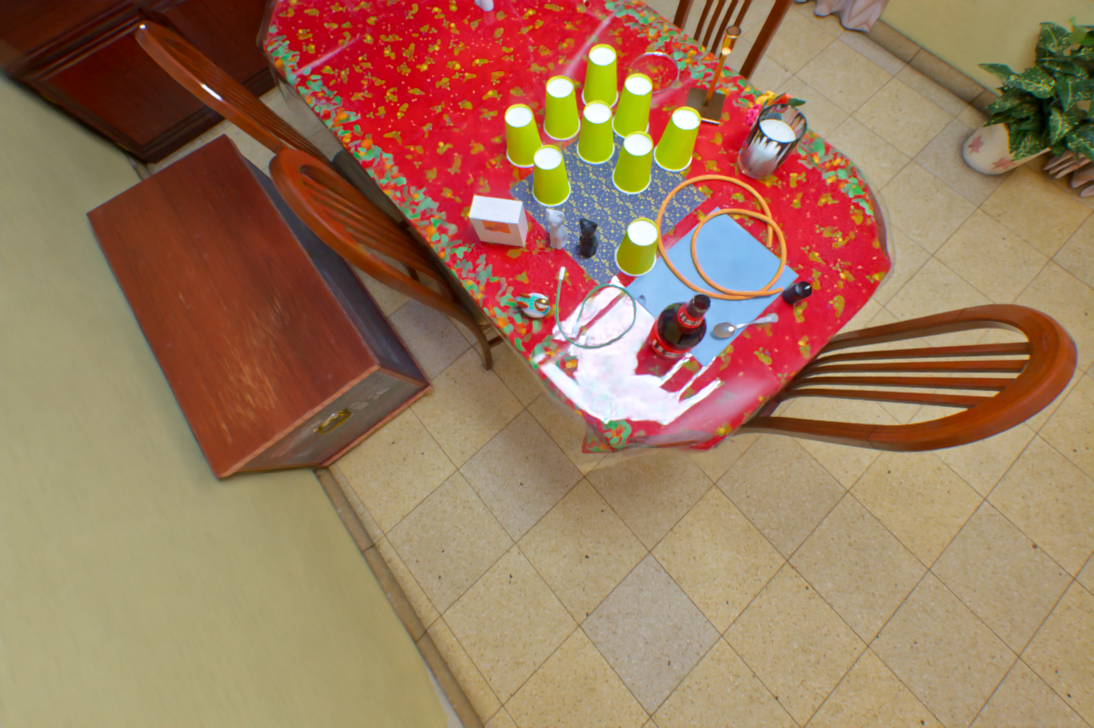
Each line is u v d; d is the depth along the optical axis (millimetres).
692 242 888
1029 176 1778
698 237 901
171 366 1094
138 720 629
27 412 786
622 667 1323
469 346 1634
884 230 897
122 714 619
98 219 1228
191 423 1051
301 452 1249
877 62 1971
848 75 1954
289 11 1120
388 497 1486
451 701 1244
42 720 549
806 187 931
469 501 1475
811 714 1276
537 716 1293
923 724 1261
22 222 1084
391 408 1449
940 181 1783
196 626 787
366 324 1310
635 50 1055
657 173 949
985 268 1666
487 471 1501
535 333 852
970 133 1846
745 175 944
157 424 1020
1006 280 1650
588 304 867
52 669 588
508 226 829
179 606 785
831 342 1040
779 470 1475
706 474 1478
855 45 2003
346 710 936
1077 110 1456
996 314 668
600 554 1415
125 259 1188
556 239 869
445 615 1377
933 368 695
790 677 1303
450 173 967
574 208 930
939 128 1858
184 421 1100
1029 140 1488
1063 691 1274
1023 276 1652
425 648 1298
